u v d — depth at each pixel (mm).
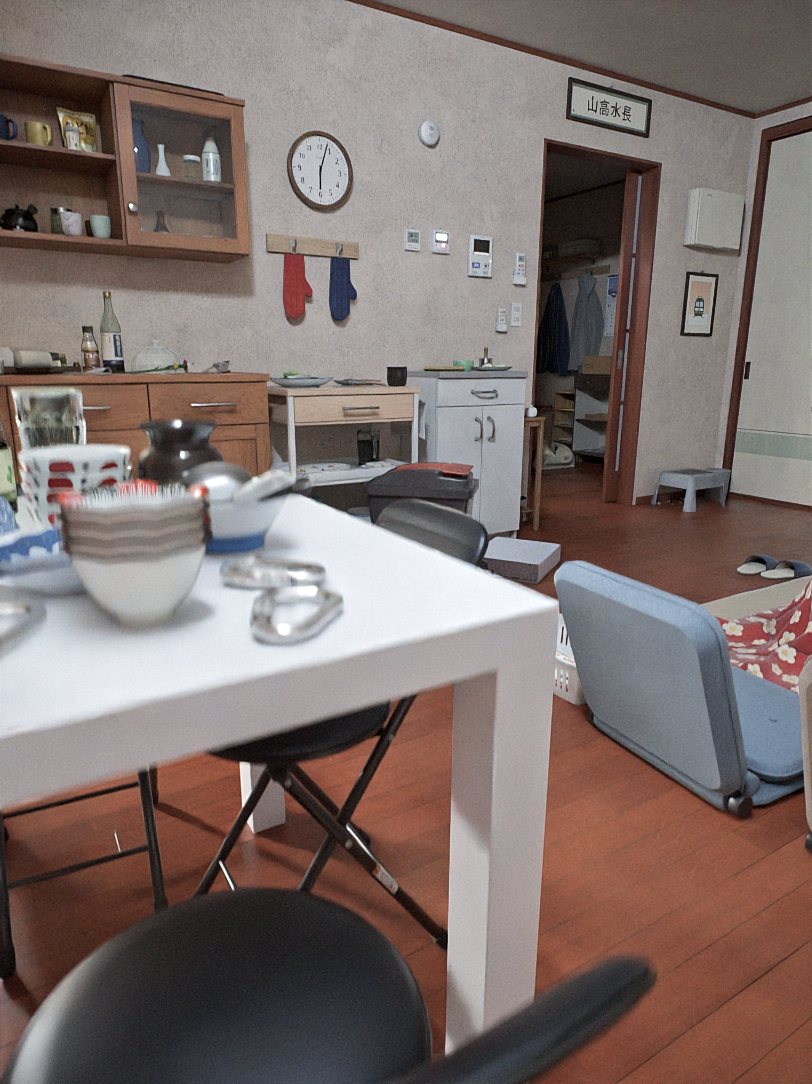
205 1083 455
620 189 5923
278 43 2819
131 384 2436
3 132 2268
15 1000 1018
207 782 1544
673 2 2977
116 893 1222
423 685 562
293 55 2859
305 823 1408
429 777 1564
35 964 1078
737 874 1271
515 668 613
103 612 597
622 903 1203
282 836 1369
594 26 3193
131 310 2752
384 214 3212
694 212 4153
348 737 914
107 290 2693
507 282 3646
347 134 3044
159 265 2769
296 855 1317
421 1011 528
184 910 608
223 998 515
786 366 4402
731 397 4701
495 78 3355
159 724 454
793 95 4015
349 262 3115
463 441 3296
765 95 4016
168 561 535
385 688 543
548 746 658
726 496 4819
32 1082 464
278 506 768
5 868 1095
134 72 2584
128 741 446
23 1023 983
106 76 2299
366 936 583
